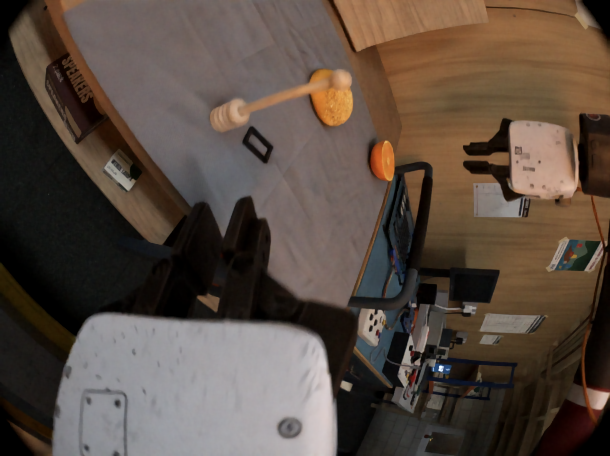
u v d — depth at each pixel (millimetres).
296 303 88
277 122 245
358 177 405
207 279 124
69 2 63
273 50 232
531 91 397
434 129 631
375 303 441
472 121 554
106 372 54
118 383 52
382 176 425
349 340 77
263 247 120
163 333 68
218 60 179
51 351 382
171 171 159
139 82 129
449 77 499
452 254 973
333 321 83
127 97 124
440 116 593
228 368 58
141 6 111
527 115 448
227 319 80
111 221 810
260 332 68
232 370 58
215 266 135
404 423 3507
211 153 185
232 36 187
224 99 190
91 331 69
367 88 449
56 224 614
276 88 241
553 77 329
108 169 536
